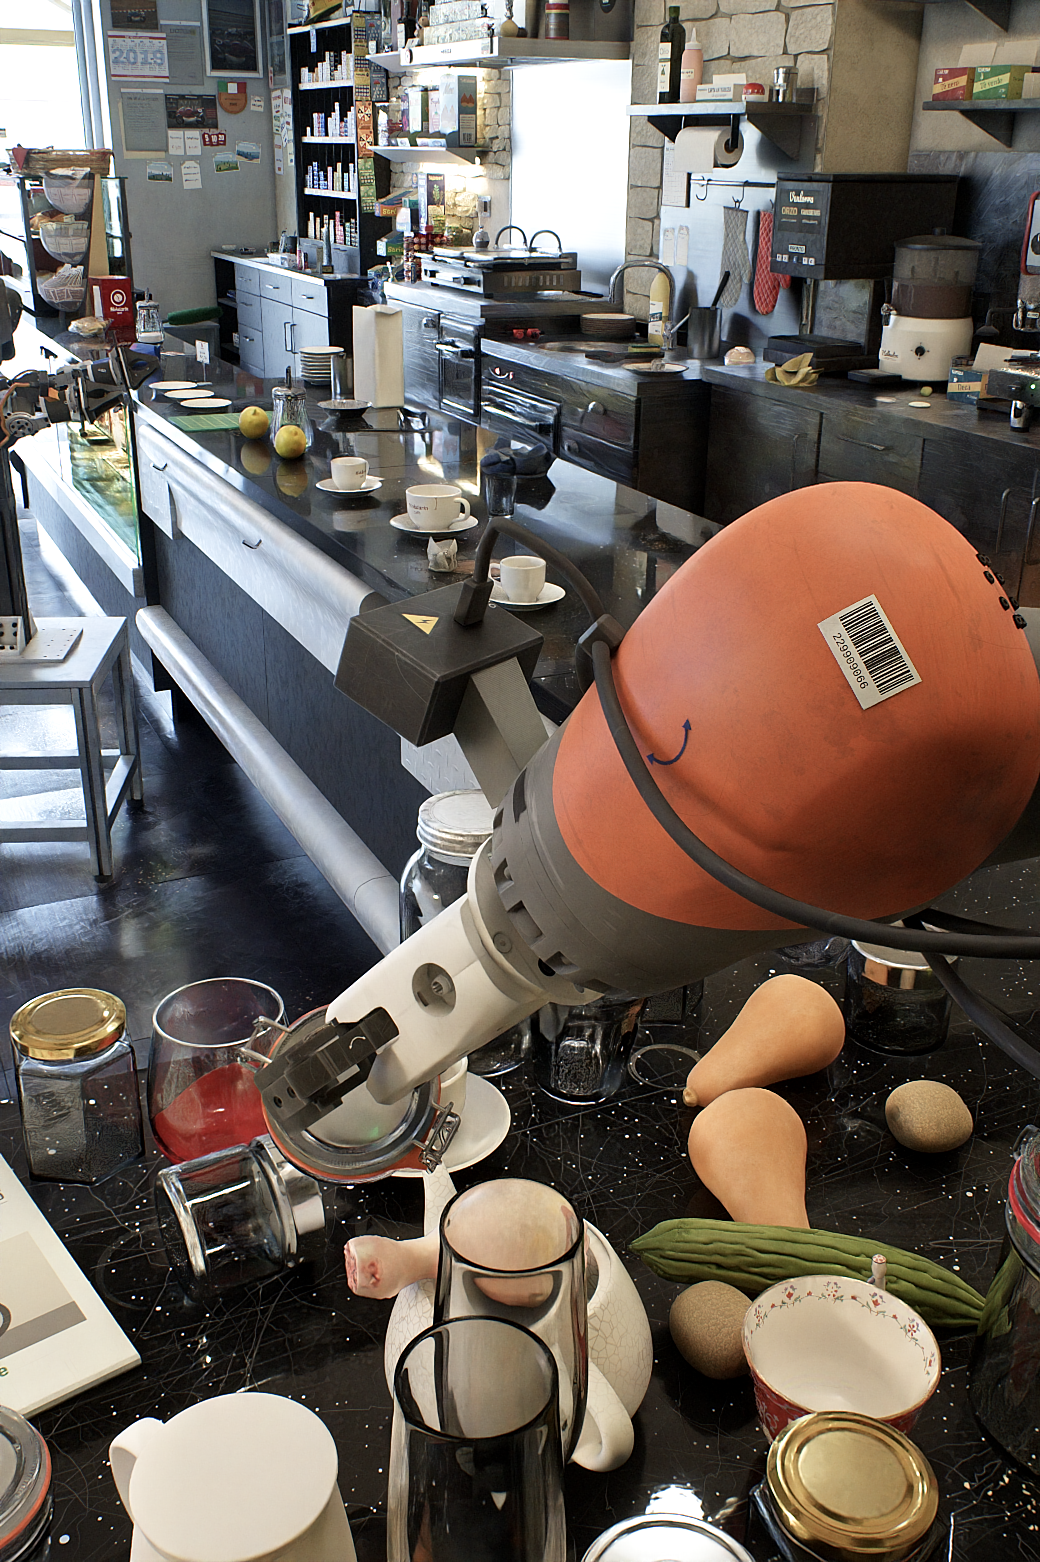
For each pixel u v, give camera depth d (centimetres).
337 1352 75.6
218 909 312.6
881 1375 70.8
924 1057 100.9
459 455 293.6
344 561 227.1
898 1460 58.0
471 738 54.8
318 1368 74.6
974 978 110.6
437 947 54.8
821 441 383.1
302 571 241.0
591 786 46.8
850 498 41.4
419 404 350.3
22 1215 83.9
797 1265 75.7
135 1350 74.7
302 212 793.9
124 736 352.5
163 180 848.5
